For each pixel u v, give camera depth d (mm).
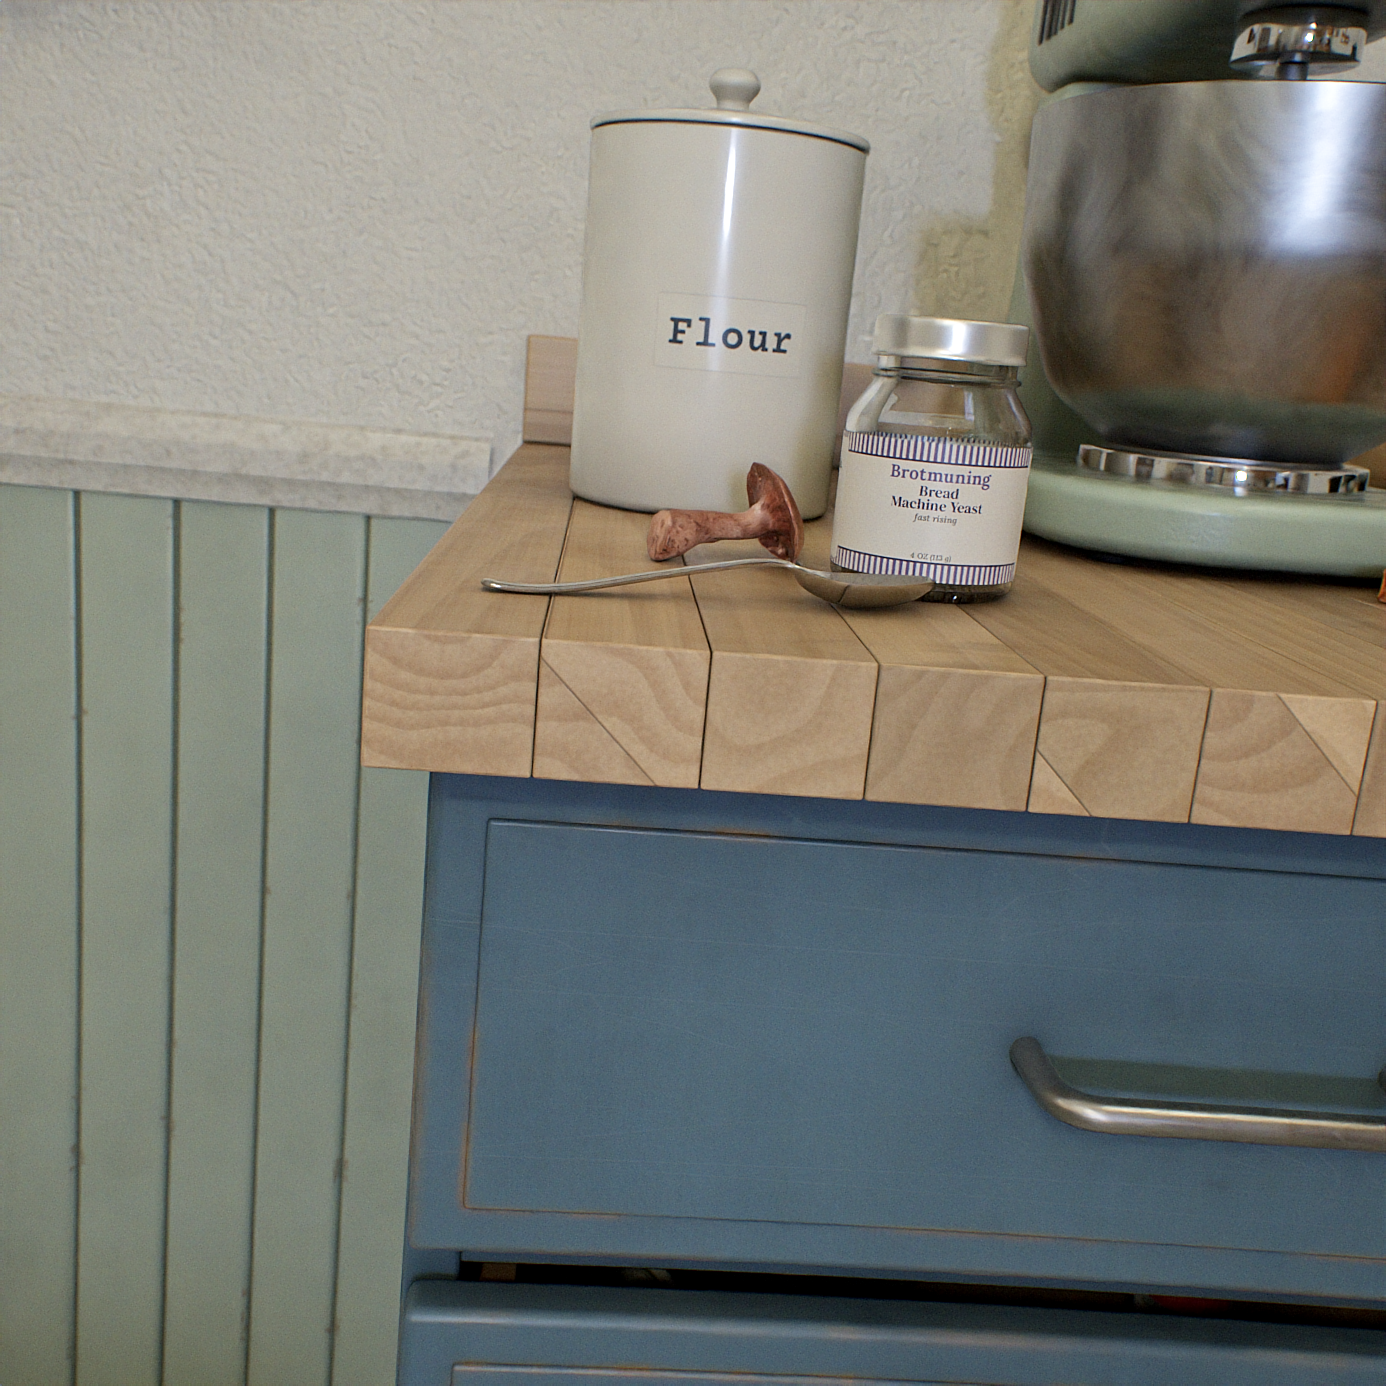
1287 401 573
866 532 463
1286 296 551
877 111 929
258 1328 1107
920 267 953
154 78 901
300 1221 1089
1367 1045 426
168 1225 1085
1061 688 369
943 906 409
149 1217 1081
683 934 406
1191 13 621
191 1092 1060
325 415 953
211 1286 1097
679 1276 777
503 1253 452
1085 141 584
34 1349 1100
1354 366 564
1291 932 416
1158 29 651
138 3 891
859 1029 416
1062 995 417
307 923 1035
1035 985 416
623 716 364
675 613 406
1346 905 415
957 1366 446
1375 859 414
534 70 912
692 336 601
